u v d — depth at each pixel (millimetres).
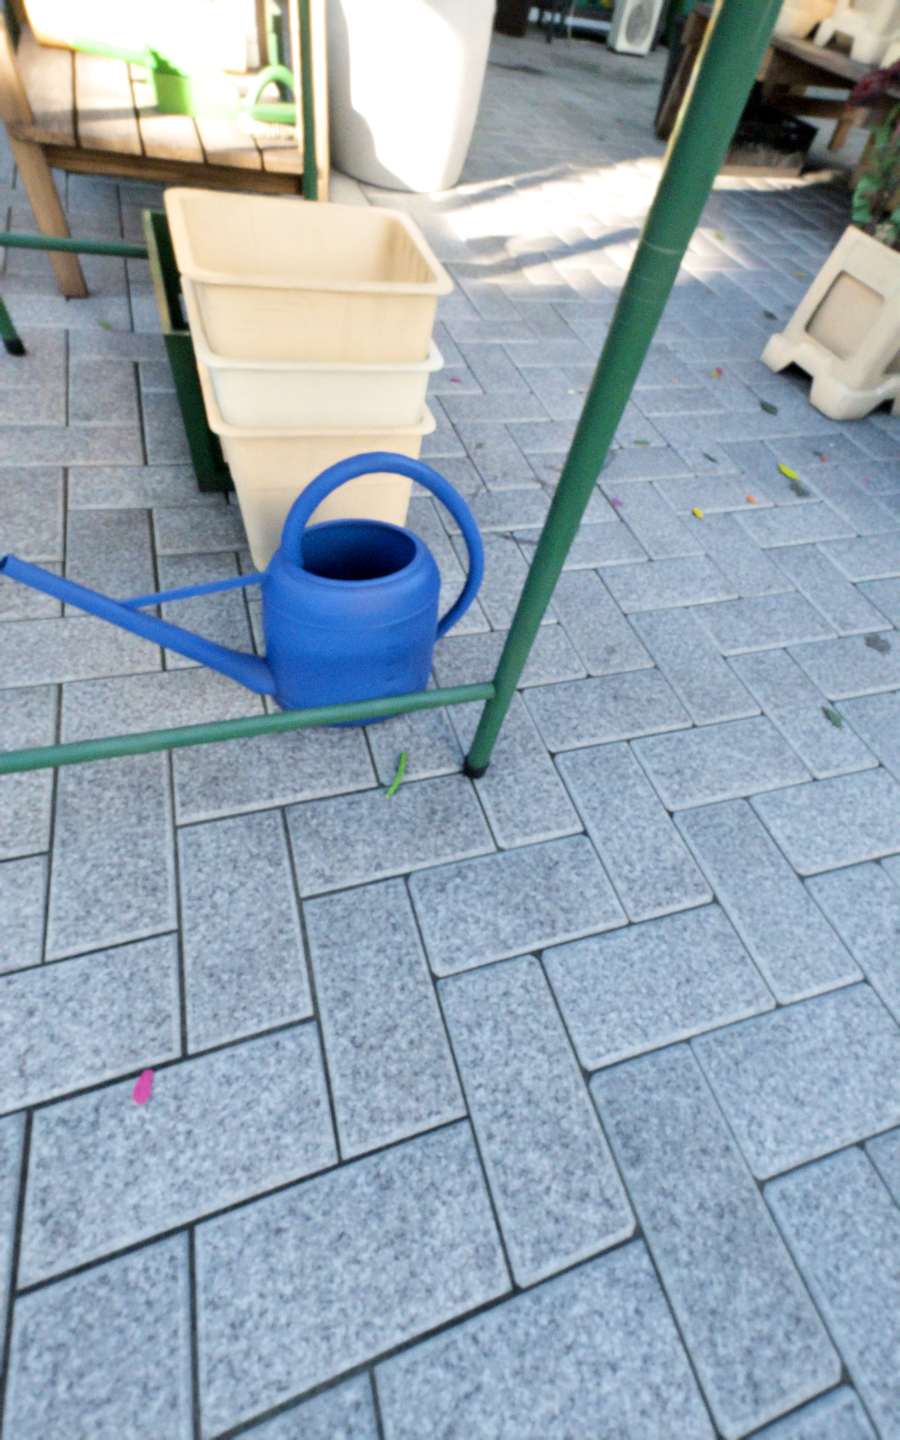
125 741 498
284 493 759
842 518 1176
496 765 736
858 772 811
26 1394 411
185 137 1155
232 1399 421
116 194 1584
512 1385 440
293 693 689
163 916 584
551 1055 559
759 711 852
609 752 770
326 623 593
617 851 689
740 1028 597
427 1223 482
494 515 1037
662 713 823
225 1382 424
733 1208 514
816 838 736
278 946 582
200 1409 419
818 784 786
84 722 695
